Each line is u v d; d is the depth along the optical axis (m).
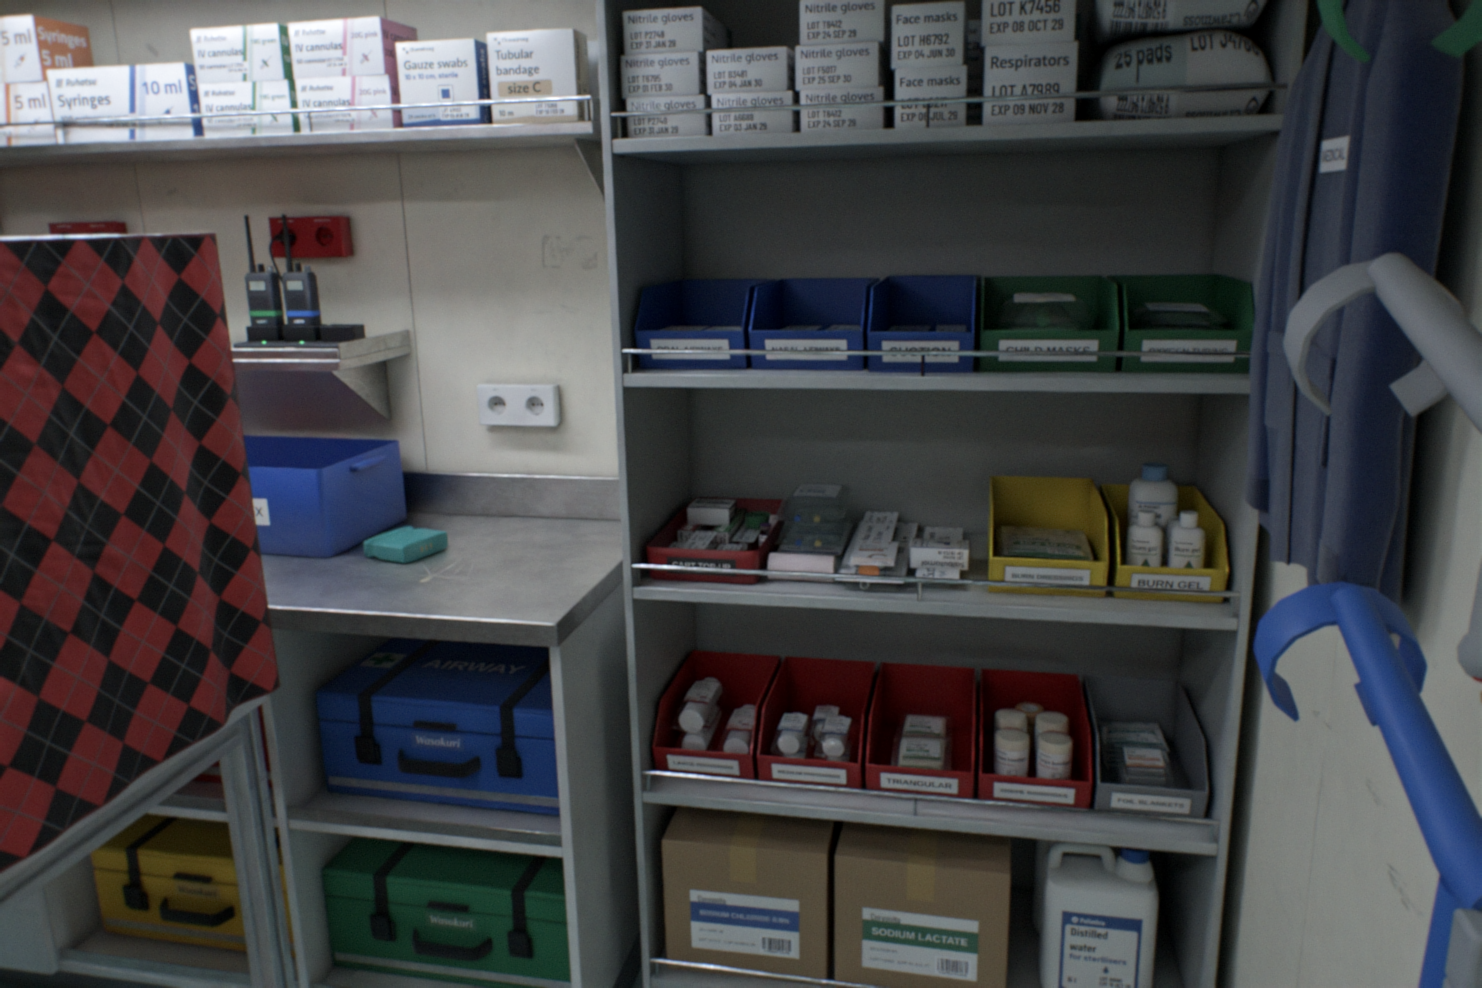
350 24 1.884
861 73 1.612
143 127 1.999
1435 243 0.990
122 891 2.170
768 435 2.166
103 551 1.266
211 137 1.960
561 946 1.966
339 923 2.060
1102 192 1.934
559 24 2.070
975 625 2.169
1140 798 1.805
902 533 2.061
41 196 2.390
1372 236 1.015
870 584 1.843
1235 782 1.831
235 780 1.589
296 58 1.922
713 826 2.034
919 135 1.588
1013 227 1.979
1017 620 2.149
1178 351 1.587
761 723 1.955
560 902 1.944
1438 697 1.053
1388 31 1.020
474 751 1.924
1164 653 2.104
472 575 1.935
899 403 2.097
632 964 2.184
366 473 2.154
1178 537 1.742
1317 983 1.382
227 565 1.486
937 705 2.151
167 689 1.368
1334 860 1.333
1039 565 1.748
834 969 2.048
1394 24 1.012
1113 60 1.580
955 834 1.991
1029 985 1.994
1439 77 0.968
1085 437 2.039
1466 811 0.573
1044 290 1.927
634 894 2.176
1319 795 1.400
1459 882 0.541
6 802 1.139
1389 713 0.645
